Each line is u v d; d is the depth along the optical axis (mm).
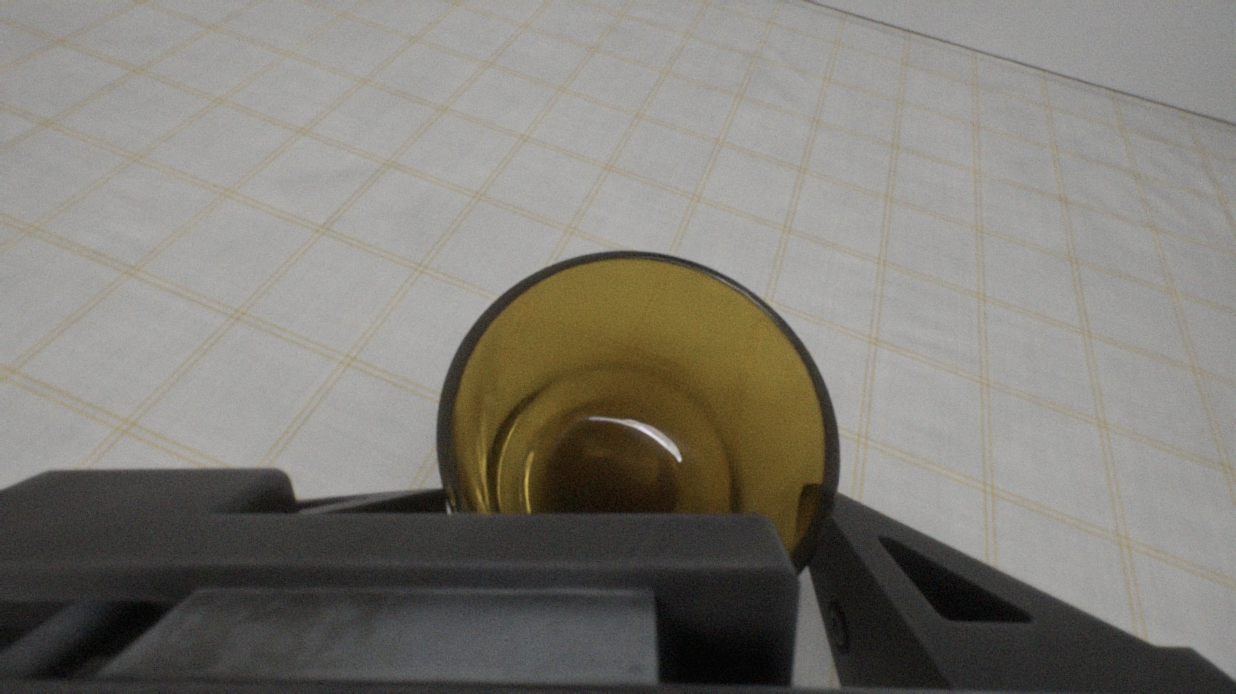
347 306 185
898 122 286
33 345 165
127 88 233
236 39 260
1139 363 212
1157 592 162
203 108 231
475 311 190
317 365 172
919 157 271
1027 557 164
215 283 184
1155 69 314
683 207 232
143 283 181
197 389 163
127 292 179
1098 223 257
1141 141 302
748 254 220
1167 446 192
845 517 83
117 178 205
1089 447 188
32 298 174
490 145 239
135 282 181
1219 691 51
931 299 218
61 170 204
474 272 199
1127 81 324
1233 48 294
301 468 154
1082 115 311
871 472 173
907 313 212
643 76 283
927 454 179
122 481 53
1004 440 185
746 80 292
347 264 195
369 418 164
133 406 158
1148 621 157
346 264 195
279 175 215
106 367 164
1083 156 288
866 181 256
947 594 70
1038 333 214
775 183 247
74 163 206
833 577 83
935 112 296
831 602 84
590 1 320
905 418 186
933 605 73
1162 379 208
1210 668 53
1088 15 305
